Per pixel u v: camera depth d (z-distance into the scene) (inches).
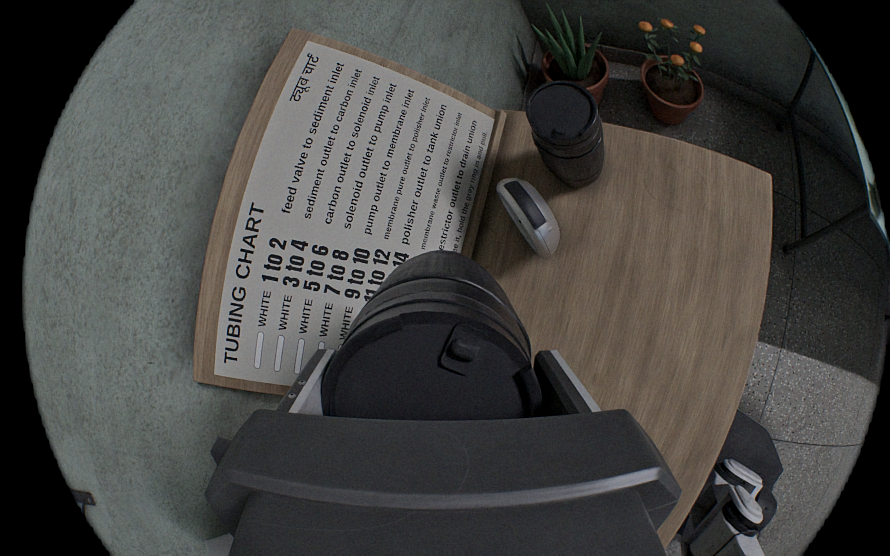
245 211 14.01
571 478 2.46
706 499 26.24
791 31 11.59
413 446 2.81
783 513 27.87
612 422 3.05
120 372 10.54
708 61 33.75
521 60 44.14
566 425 3.06
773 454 28.14
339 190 16.29
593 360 18.13
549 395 4.84
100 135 6.89
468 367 4.56
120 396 10.45
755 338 14.39
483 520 2.22
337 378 4.55
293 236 15.50
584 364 18.30
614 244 18.04
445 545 2.00
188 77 10.31
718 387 15.16
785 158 33.84
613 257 18.03
